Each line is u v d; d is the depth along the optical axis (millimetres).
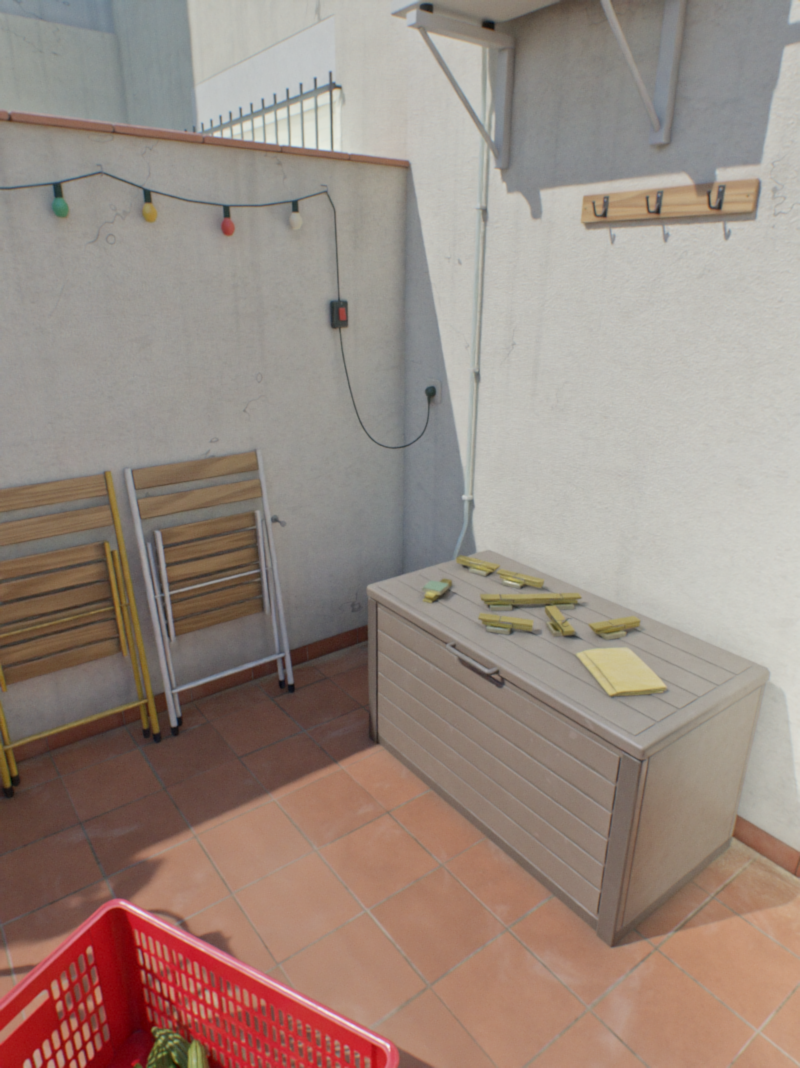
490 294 2260
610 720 1499
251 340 2292
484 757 1859
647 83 1707
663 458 1883
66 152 1839
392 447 2625
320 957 1592
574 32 1834
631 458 1963
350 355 2533
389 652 2135
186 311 2140
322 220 2320
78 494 2077
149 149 1953
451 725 1958
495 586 2141
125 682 2371
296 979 1542
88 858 1856
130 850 1883
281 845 1903
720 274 1661
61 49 4121
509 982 1539
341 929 1660
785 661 1729
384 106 2479
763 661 1775
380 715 2259
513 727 1738
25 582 2019
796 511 1634
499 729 1784
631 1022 1458
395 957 1593
